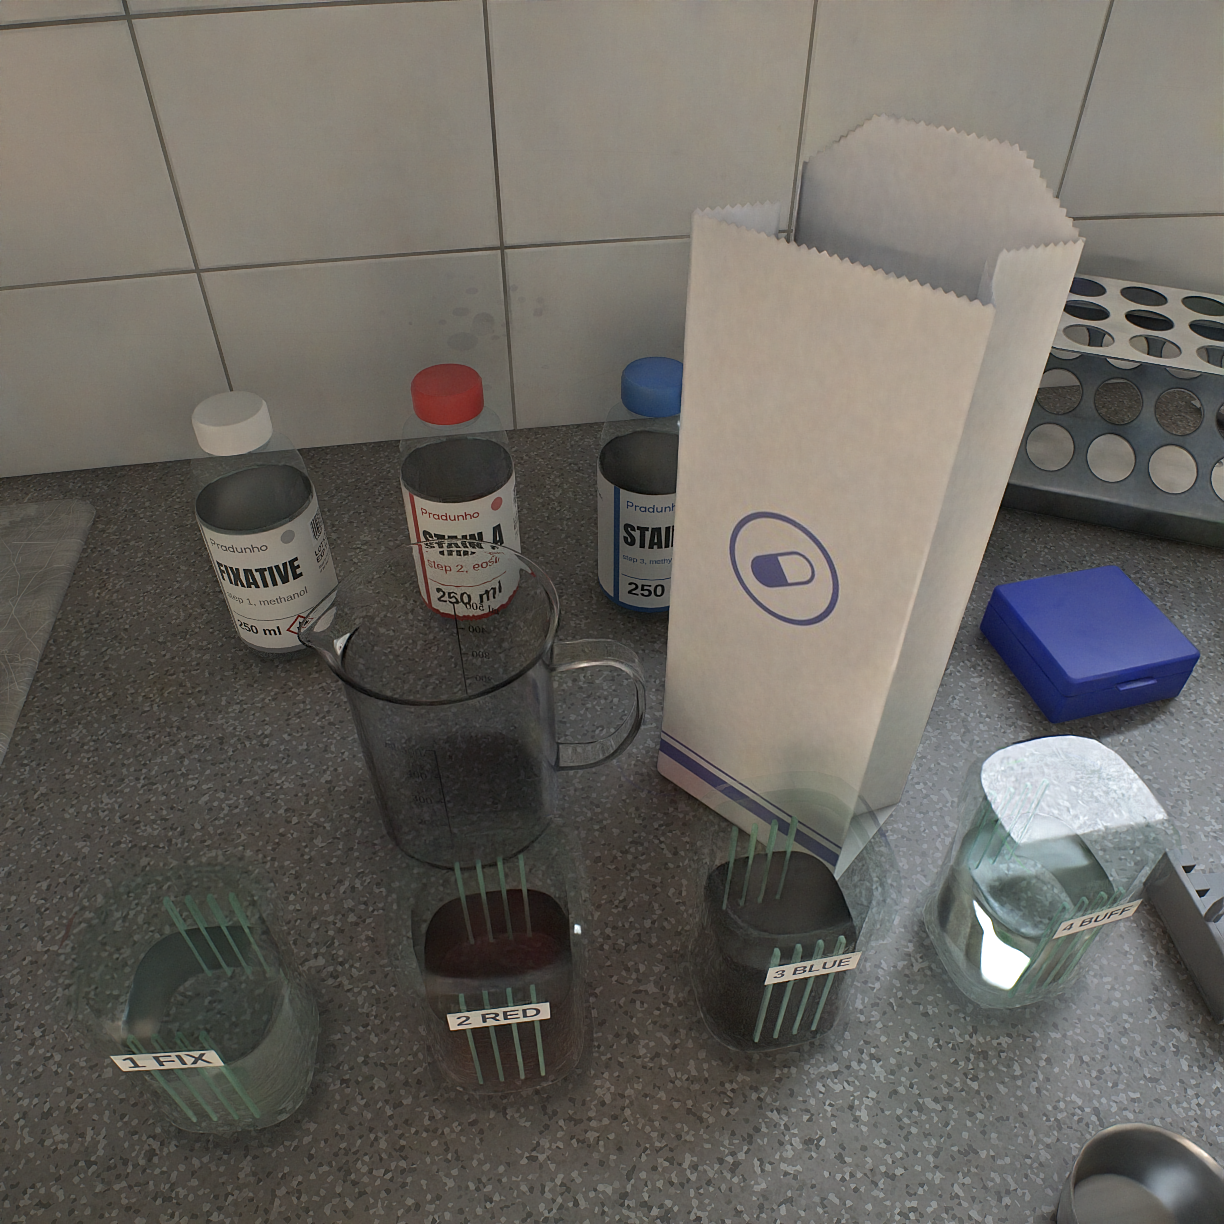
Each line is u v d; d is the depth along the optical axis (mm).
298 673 545
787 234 666
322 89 558
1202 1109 368
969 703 528
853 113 615
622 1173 354
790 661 379
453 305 662
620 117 595
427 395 480
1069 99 628
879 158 315
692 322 324
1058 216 287
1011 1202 345
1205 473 618
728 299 308
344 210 607
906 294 265
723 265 302
